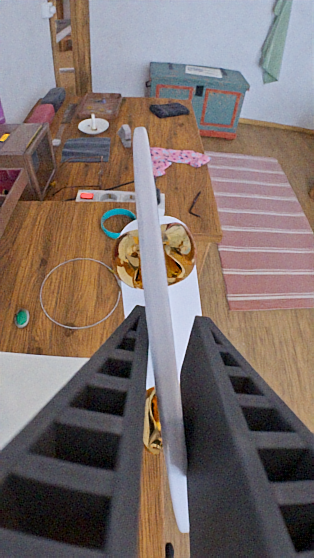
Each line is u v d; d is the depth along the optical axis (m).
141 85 2.376
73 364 0.396
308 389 1.215
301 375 1.256
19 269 0.483
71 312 0.445
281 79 2.292
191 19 1.906
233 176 2.097
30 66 1.010
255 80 2.320
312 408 1.161
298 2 1.720
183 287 0.207
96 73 2.262
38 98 1.162
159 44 2.078
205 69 2.102
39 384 0.374
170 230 0.066
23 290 0.460
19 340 0.409
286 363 1.290
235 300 1.469
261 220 1.841
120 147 0.896
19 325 0.416
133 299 0.207
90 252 0.516
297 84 2.316
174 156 0.881
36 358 0.395
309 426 1.111
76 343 0.416
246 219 1.833
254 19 1.878
